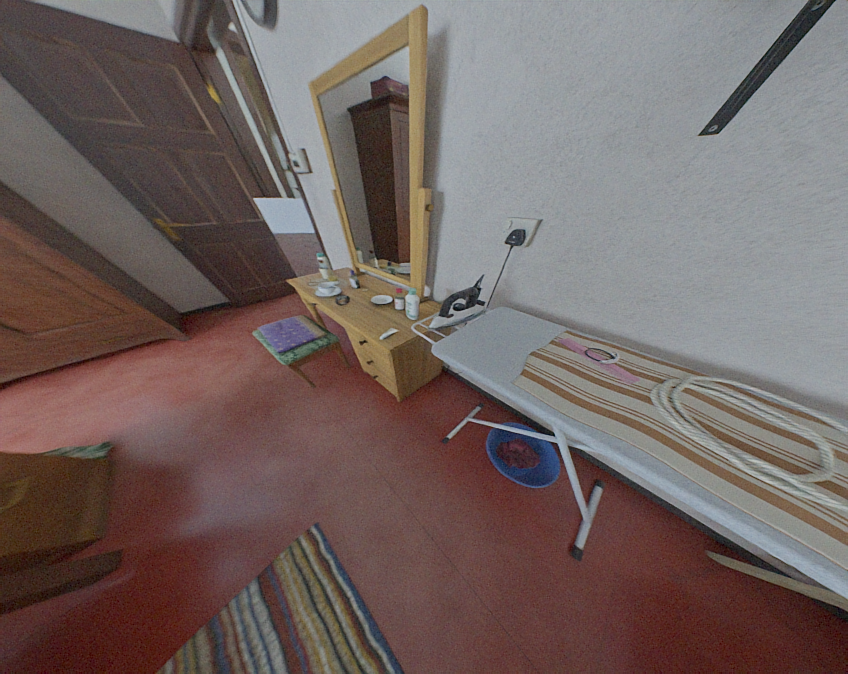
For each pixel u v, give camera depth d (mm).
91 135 1143
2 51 908
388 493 859
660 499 805
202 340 1732
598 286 526
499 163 512
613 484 885
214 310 2162
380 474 916
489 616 611
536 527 773
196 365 1485
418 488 873
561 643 575
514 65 402
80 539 699
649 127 343
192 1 924
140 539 746
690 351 480
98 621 604
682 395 379
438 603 631
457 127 527
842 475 273
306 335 1114
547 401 368
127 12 1075
